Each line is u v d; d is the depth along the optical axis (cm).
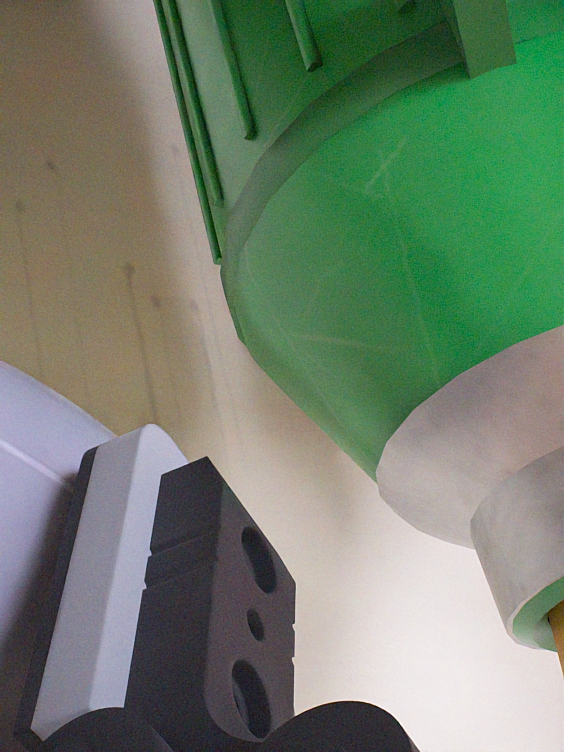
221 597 10.1
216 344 40.2
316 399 24.3
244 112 23.9
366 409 22.9
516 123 20.7
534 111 20.7
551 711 37.5
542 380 20.5
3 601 11.4
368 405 22.8
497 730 36.3
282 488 38.0
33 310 37.9
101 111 44.3
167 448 12.1
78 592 10.1
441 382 21.4
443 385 21.4
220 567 10.3
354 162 21.6
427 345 21.4
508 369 20.6
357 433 23.6
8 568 11.5
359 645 35.9
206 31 26.2
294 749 7.3
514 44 20.9
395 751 7.2
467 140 20.8
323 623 35.8
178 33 27.6
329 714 7.6
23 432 12.5
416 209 21.2
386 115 21.3
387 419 22.5
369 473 24.6
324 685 34.7
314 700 34.3
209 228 27.3
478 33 20.1
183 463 12.3
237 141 24.5
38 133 42.3
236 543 10.8
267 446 38.7
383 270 21.6
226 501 11.0
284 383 25.7
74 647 9.6
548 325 20.5
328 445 39.8
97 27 46.8
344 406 23.5
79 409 14.0
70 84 44.4
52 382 36.7
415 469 22.4
